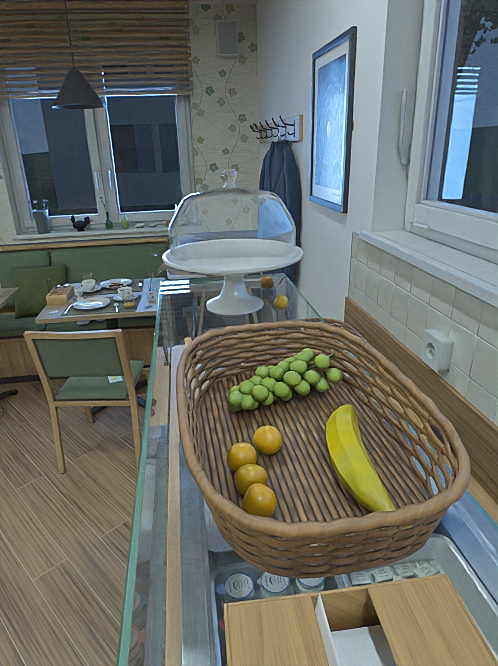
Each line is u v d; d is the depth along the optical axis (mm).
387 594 219
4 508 2120
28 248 3313
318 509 378
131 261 3462
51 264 3429
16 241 3352
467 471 324
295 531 280
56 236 3356
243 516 290
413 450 427
